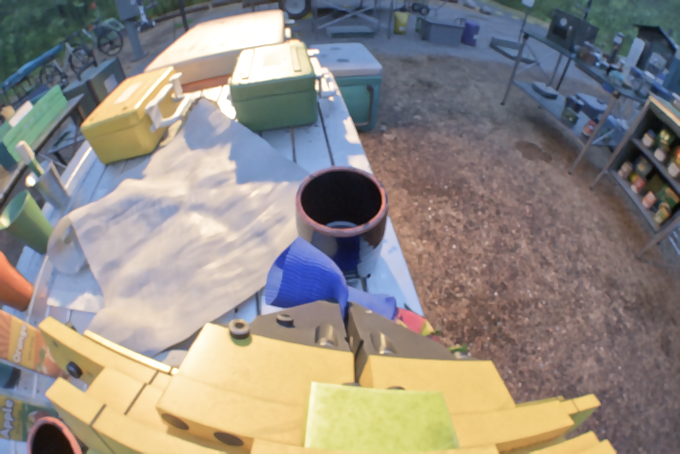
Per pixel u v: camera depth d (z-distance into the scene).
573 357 0.801
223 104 0.493
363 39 3.144
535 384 0.760
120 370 0.051
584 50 1.176
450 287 1.033
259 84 0.357
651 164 1.072
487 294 1.008
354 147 0.397
